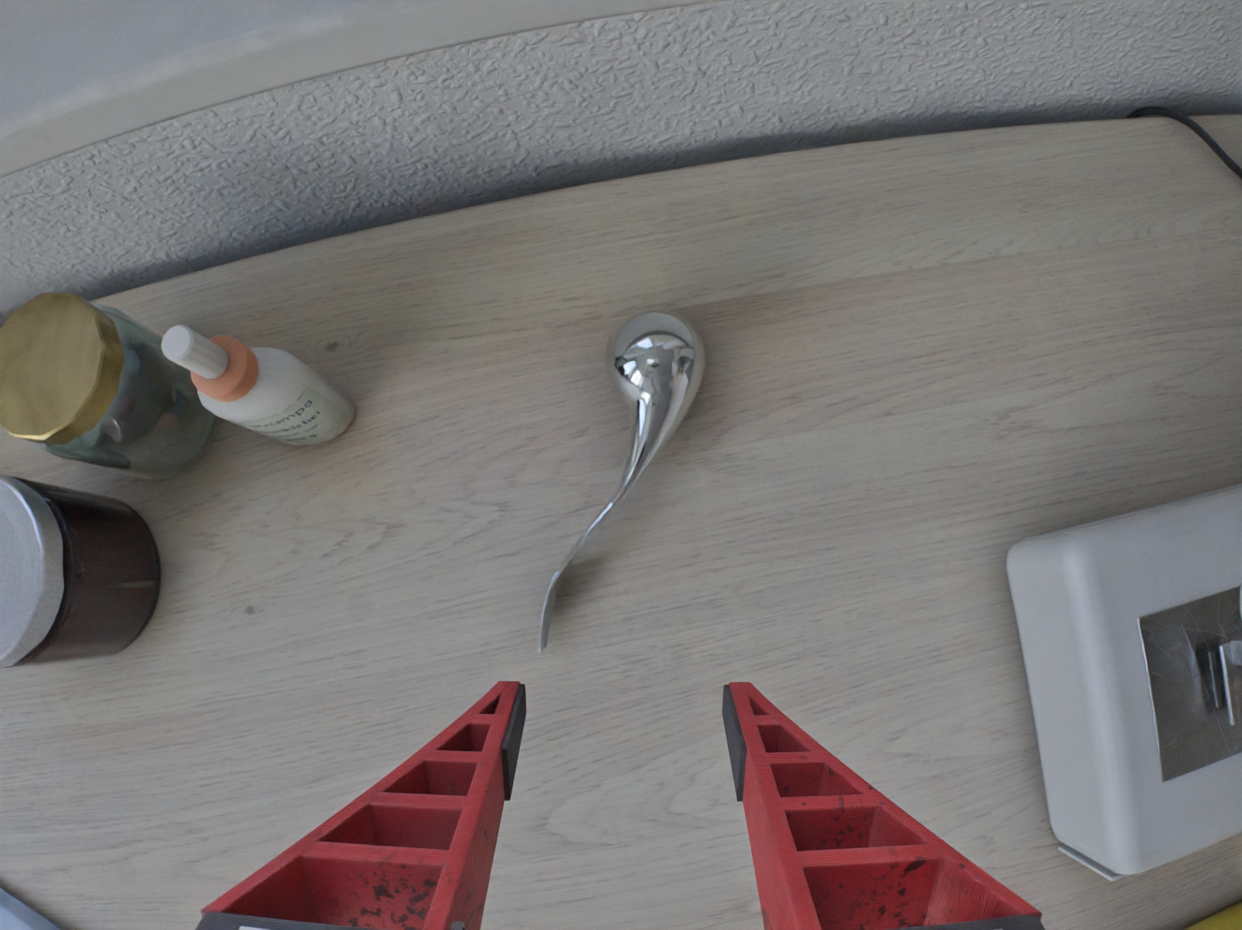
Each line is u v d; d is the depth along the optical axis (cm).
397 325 40.1
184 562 38.6
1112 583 29.5
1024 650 35.1
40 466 39.6
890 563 37.6
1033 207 40.1
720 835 36.0
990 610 37.1
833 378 39.0
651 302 39.8
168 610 38.3
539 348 39.7
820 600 37.5
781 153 40.9
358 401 39.6
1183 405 38.3
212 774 37.0
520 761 36.8
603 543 38.2
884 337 39.2
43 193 33.0
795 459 38.5
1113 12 33.2
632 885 35.8
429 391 39.5
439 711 37.2
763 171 40.7
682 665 37.2
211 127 32.2
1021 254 39.7
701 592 37.7
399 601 38.1
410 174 40.0
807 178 40.6
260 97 31.1
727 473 38.5
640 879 35.8
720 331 39.5
